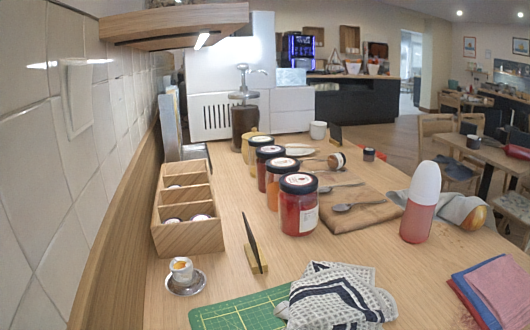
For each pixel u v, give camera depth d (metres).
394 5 5.113
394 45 5.440
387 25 5.235
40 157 0.163
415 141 4.108
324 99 4.620
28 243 0.128
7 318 0.080
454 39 5.760
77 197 0.233
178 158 0.743
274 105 1.086
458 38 5.619
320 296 0.339
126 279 0.298
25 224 0.129
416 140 4.159
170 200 0.571
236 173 0.803
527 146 1.334
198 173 0.646
